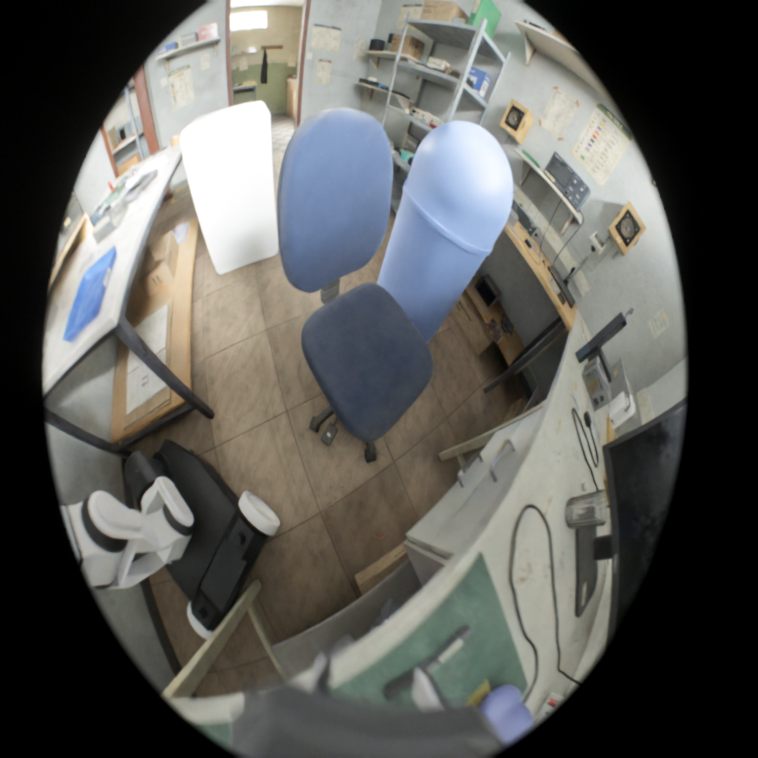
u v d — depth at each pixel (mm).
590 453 365
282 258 476
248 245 1163
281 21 1615
